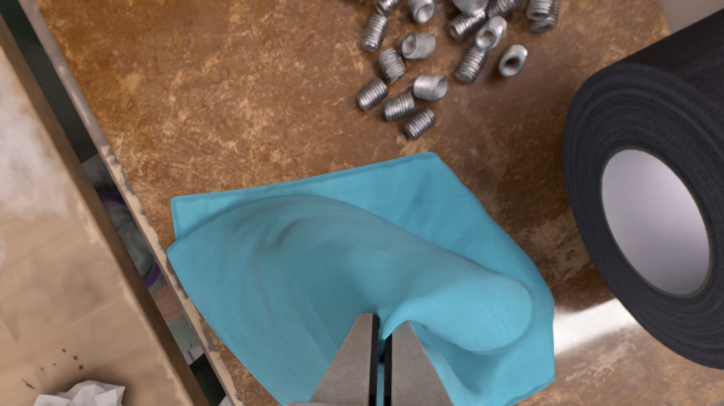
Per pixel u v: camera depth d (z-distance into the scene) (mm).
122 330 371
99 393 366
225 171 304
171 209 315
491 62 261
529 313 170
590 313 281
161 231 322
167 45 293
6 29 356
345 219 230
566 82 256
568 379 292
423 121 264
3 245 375
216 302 283
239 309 262
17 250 373
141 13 291
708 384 277
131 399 385
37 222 364
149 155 311
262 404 337
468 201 267
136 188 318
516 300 169
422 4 247
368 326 145
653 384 283
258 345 265
